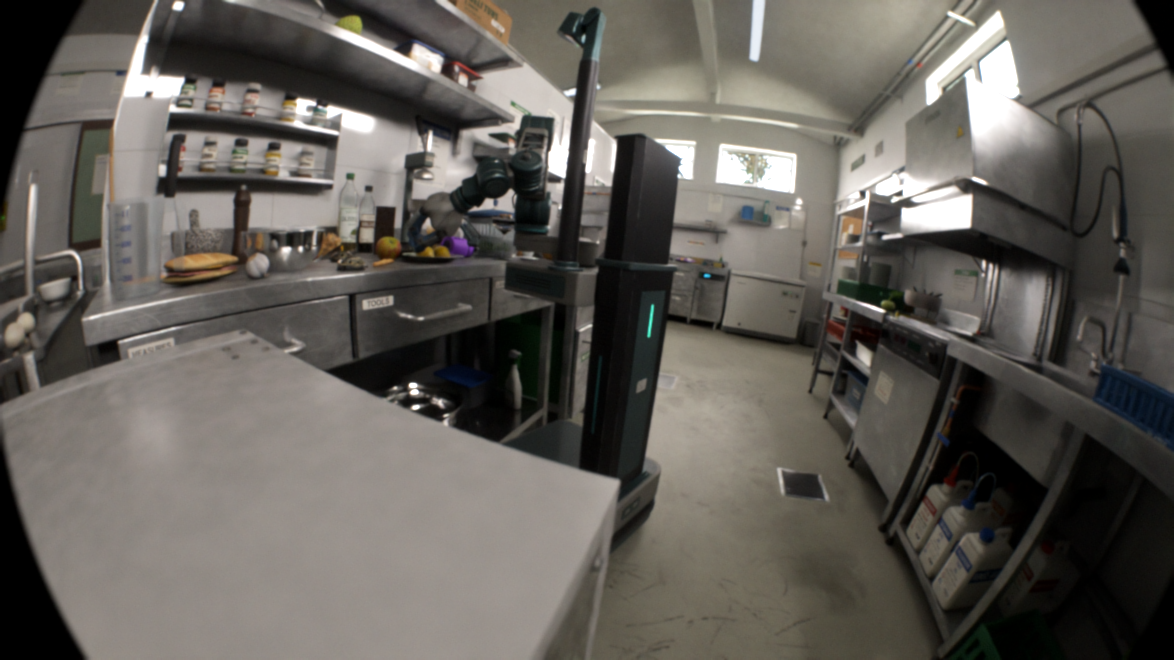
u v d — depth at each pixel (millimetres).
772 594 899
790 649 685
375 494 128
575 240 839
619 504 988
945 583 618
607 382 884
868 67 2318
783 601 865
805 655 655
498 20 1200
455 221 739
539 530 129
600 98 4578
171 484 74
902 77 2147
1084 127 422
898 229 2600
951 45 1323
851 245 2858
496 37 1230
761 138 4853
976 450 916
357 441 161
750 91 4002
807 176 4745
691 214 5422
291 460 129
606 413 902
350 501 119
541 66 3539
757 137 4870
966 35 1108
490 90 1682
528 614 90
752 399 2570
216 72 448
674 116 5198
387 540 106
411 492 136
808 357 4025
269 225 808
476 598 92
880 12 1561
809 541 1132
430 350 1700
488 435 1362
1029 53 611
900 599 766
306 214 936
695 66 3725
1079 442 301
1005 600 457
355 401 201
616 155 809
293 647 51
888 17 1560
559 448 1251
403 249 1004
